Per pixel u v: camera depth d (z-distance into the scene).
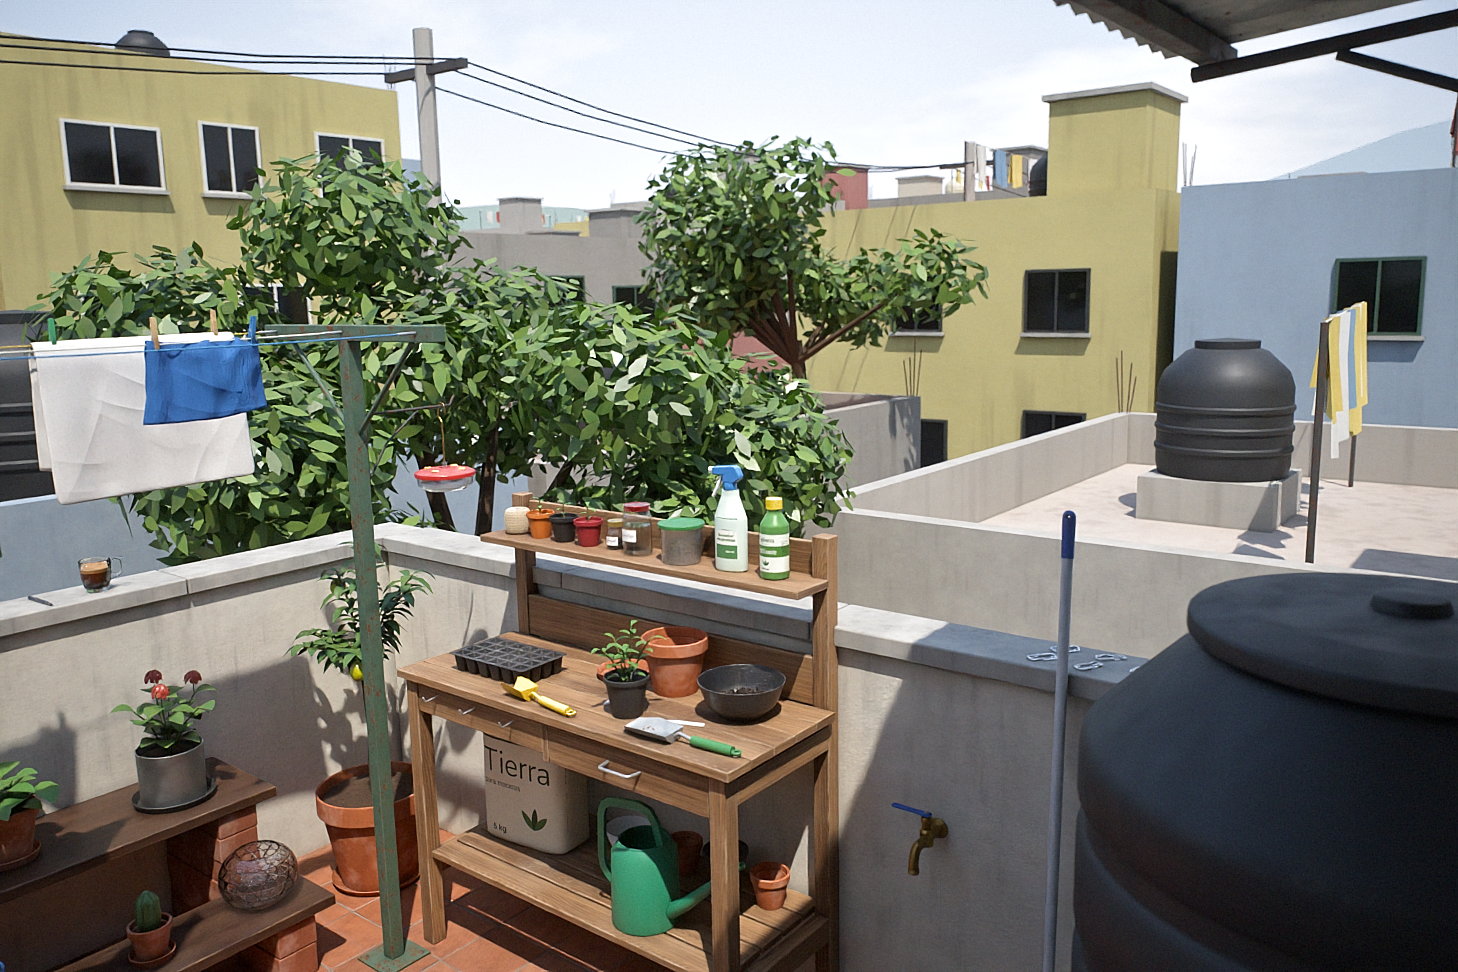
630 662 2.596
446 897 3.360
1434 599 1.502
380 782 2.955
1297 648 1.416
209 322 4.950
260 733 3.474
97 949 3.127
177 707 3.037
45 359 2.505
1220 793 1.375
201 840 3.093
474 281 6.141
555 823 3.019
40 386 2.503
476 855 3.048
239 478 4.151
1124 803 1.477
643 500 5.206
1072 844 2.365
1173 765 1.450
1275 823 1.312
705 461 5.365
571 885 2.884
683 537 2.899
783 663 2.726
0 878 2.659
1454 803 1.242
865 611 2.764
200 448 2.798
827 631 2.625
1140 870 1.448
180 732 3.041
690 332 5.543
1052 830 2.278
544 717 2.657
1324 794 1.302
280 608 3.492
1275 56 1.878
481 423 6.371
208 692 3.329
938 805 2.557
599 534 3.007
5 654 2.887
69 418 2.548
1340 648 1.398
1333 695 1.346
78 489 2.574
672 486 5.188
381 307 5.549
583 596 3.198
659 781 2.471
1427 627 1.448
